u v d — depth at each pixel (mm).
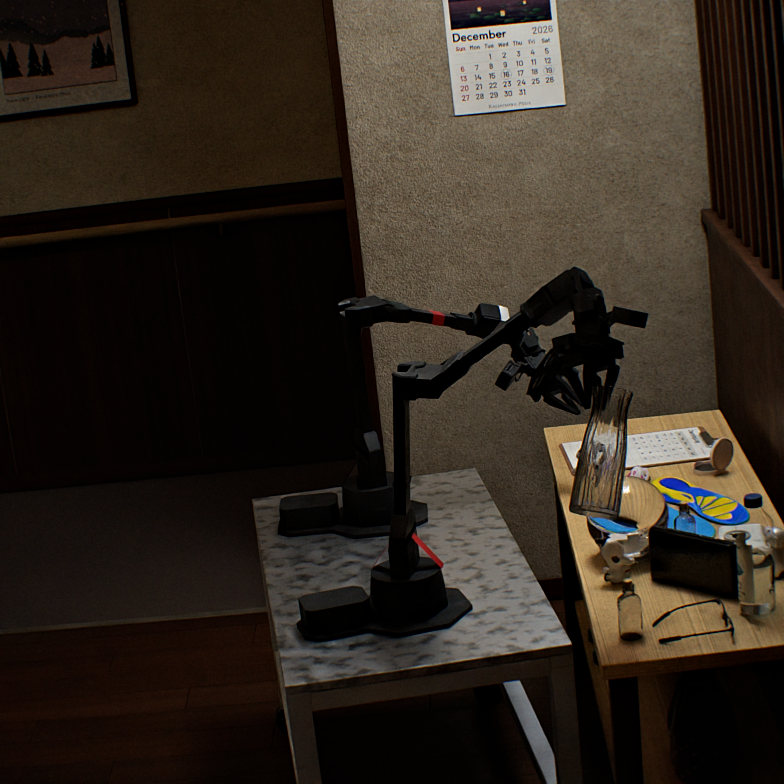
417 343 4586
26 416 6021
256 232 5856
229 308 5921
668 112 4431
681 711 3394
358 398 3758
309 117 5764
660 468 3913
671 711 3444
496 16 4373
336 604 3291
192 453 6047
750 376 4058
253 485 5899
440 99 4430
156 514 5729
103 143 5791
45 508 5894
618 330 4572
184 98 5752
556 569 4736
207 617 4891
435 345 4587
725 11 3920
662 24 4376
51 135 5785
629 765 3082
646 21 4375
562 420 4633
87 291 5911
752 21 3615
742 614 3144
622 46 4391
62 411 6015
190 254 5877
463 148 4460
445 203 4495
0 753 4214
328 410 6005
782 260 3620
